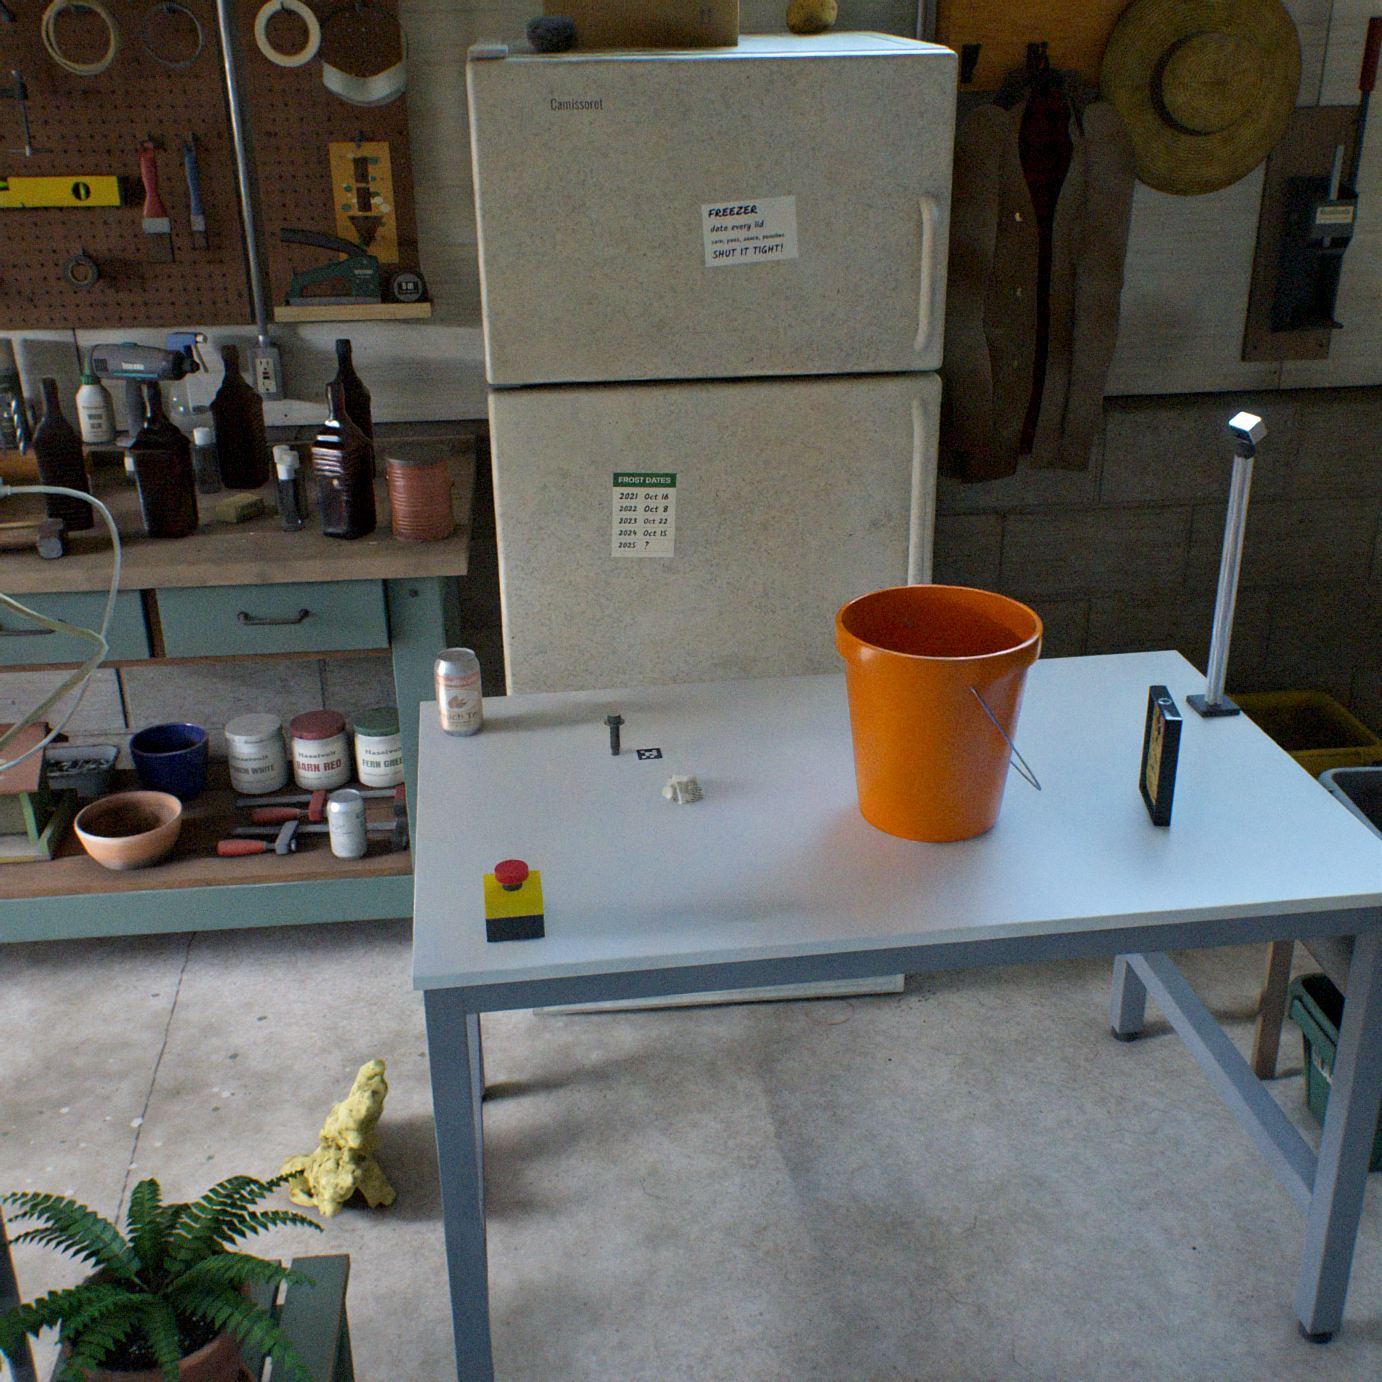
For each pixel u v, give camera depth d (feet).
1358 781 8.571
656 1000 9.945
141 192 10.184
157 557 8.877
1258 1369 7.489
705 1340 7.665
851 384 8.433
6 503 9.791
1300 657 11.931
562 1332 7.721
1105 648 11.759
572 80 7.727
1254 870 6.775
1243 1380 7.432
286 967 10.537
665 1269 8.077
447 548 8.959
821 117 7.895
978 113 9.812
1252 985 10.226
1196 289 11.115
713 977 6.369
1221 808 7.265
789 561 8.782
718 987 6.391
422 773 7.674
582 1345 7.648
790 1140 8.936
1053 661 8.793
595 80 7.736
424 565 8.880
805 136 7.923
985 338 10.318
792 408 8.449
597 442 8.426
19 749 9.967
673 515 8.617
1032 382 10.456
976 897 6.603
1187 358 11.301
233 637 9.060
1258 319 11.172
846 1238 8.255
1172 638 11.778
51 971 10.542
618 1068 9.531
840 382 8.431
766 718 8.180
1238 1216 8.377
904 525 8.760
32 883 9.823
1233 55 9.738
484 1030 9.886
